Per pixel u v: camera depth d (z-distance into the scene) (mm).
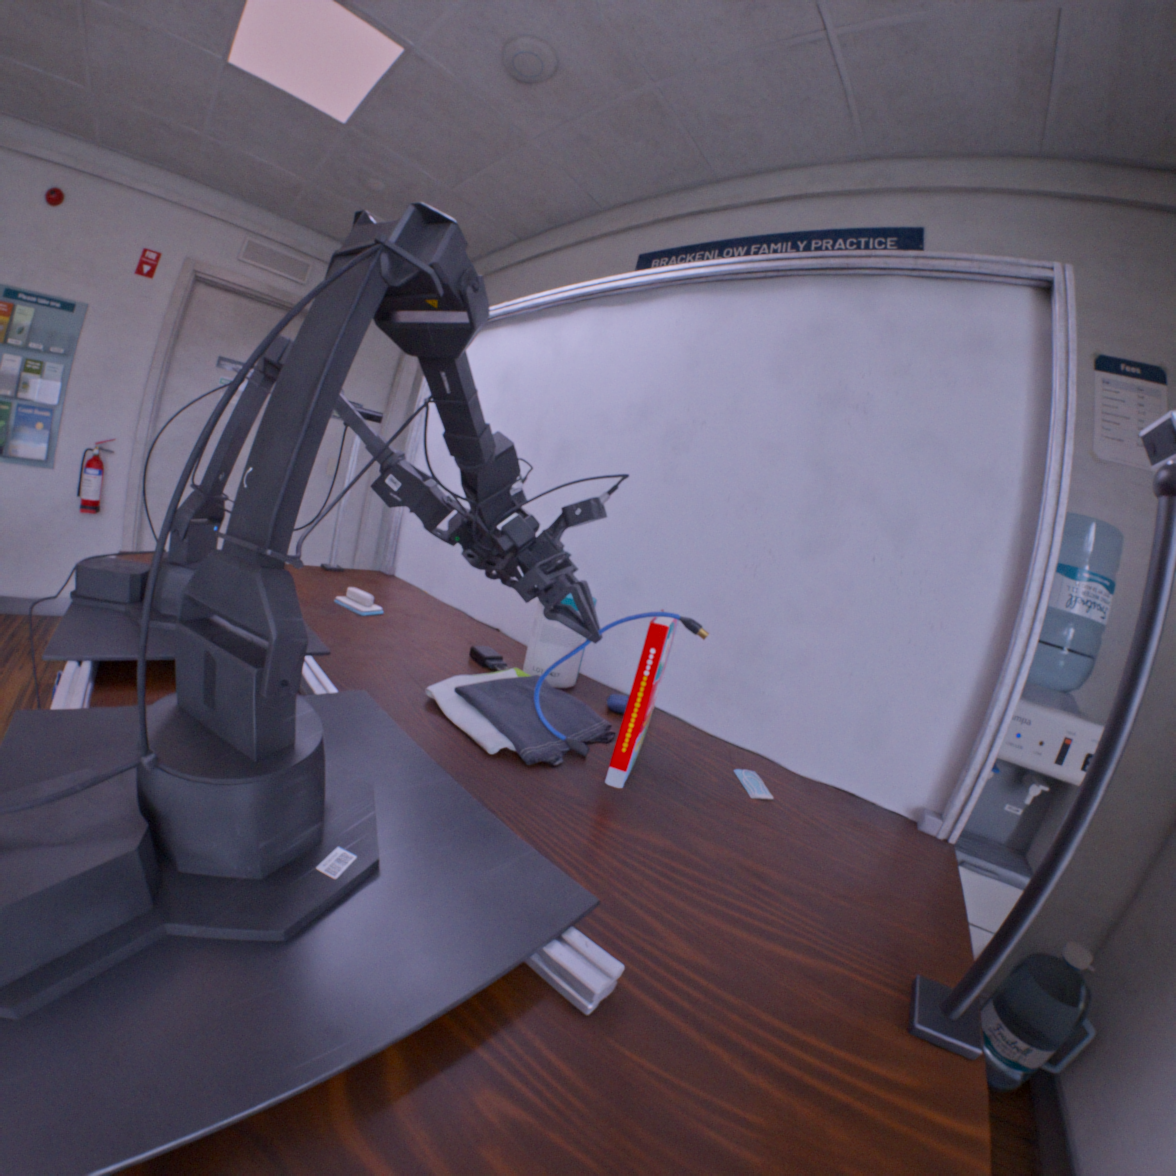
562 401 974
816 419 634
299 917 179
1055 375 383
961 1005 177
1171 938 325
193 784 169
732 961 259
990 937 516
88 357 1328
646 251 1530
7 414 1065
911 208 904
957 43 448
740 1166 109
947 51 482
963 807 444
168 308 1562
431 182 1594
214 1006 114
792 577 658
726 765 611
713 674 731
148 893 136
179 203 1358
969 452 491
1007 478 454
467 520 625
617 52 824
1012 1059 441
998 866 537
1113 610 638
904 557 554
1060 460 387
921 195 877
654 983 234
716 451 749
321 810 240
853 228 1023
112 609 435
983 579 477
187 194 1376
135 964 110
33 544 1323
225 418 2069
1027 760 543
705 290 760
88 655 319
